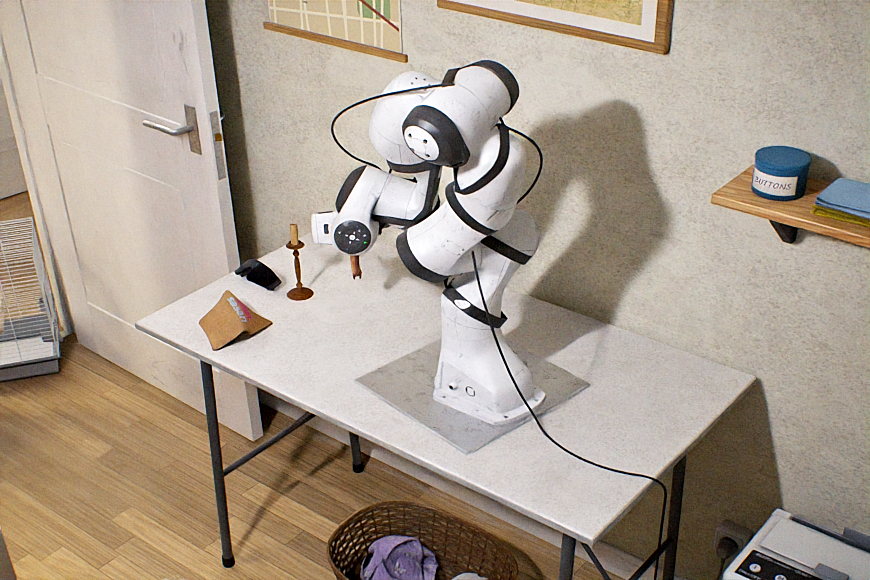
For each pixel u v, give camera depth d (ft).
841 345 7.078
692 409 7.218
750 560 7.125
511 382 7.100
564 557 6.856
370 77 8.538
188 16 8.643
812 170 6.665
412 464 10.366
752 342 7.487
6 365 11.628
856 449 7.358
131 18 9.141
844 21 6.145
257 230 10.269
